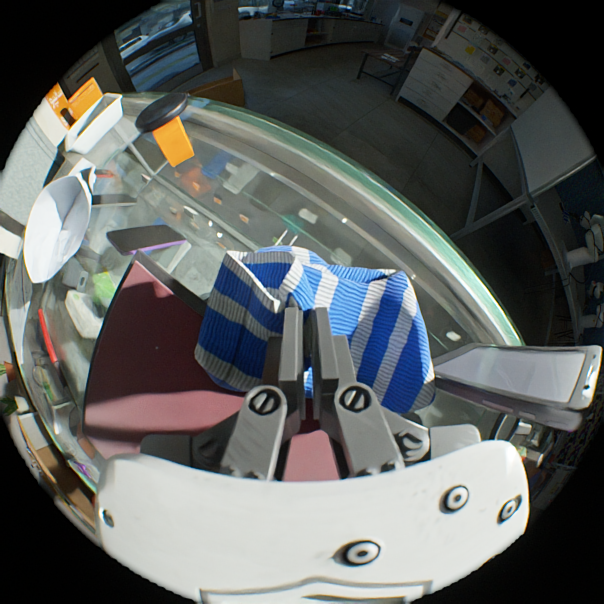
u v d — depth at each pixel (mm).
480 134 1199
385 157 1260
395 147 1288
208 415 115
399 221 158
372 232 178
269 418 51
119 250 234
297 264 95
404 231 161
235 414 56
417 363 108
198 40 731
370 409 52
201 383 117
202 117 162
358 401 55
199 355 92
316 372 63
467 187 1330
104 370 109
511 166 1036
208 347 95
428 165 1302
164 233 347
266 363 75
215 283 102
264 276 108
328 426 61
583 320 422
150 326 118
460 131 1262
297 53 1458
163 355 117
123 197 358
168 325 120
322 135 1236
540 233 1364
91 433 95
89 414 99
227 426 52
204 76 1288
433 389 101
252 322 103
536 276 1352
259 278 109
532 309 1287
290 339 74
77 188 114
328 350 69
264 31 878
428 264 174
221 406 117
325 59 1465
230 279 99
